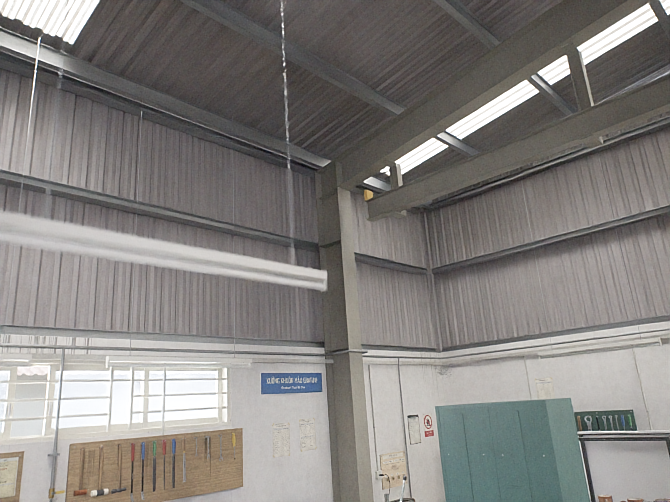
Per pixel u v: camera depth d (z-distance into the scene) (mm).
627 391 5447
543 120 6340
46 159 4141
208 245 5046
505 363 6437
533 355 6207
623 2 3950
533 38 4534
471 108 4896
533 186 6718
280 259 5658
